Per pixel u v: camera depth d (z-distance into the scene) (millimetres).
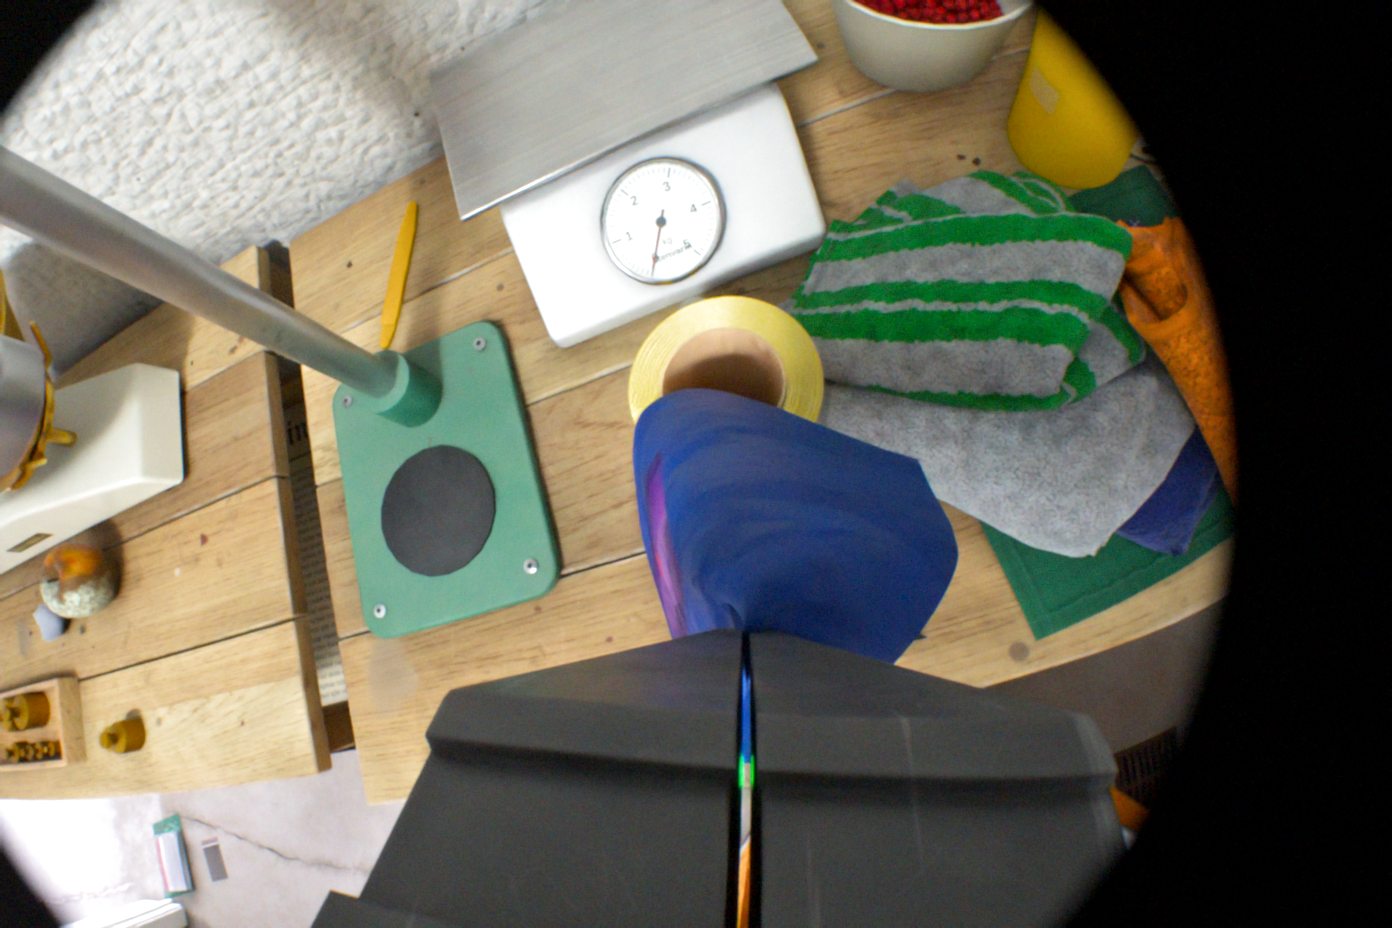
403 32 372
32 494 439
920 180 333
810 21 374
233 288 257
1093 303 213
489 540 378
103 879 1635
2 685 544
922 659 294
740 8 305
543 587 360
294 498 686
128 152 392
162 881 1537
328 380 464
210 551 453
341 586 426
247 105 389
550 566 361
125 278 218
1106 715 884
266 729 405
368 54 380
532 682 56
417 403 387
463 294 433
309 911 1351
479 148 350
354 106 418
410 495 401
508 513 376
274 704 406
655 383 249
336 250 487
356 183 493
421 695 389
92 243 197
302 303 490
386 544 401
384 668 403
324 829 1374
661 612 345
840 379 293
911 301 264
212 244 510
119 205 433
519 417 386
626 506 363
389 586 398
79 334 564
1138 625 258
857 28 309
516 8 375
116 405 454
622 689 53
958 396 246
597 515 368
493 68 358
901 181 332
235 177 447
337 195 500
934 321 253
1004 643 281
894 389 270
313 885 1359
